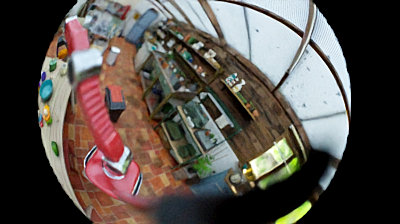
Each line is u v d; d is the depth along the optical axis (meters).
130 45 3.480
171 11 2.465
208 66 2.016
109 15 1.711
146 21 3.140
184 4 1.396
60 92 0.208
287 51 0.564
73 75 0.092
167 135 1.650
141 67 2.452
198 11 1.369
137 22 2.931
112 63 1.854
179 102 2.284
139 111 1.871
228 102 1.697
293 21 0.241
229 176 1.196
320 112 0.405
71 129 0.500
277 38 0.568
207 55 1.905
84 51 0.106
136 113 1.774
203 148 1.284
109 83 1.567
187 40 2.340
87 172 0.189
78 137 0.565
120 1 1.540
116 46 2.500
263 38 0.766
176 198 0.059
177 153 1.518
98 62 0.160
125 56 2.651
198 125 1.642
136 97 2.046
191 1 1.120
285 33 0.424
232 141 1.551
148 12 2.792
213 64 1.771
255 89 1.467
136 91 2.168
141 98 2.130
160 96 2.331
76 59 0.083
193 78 2.176
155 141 1.697
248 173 1.162
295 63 0.453
